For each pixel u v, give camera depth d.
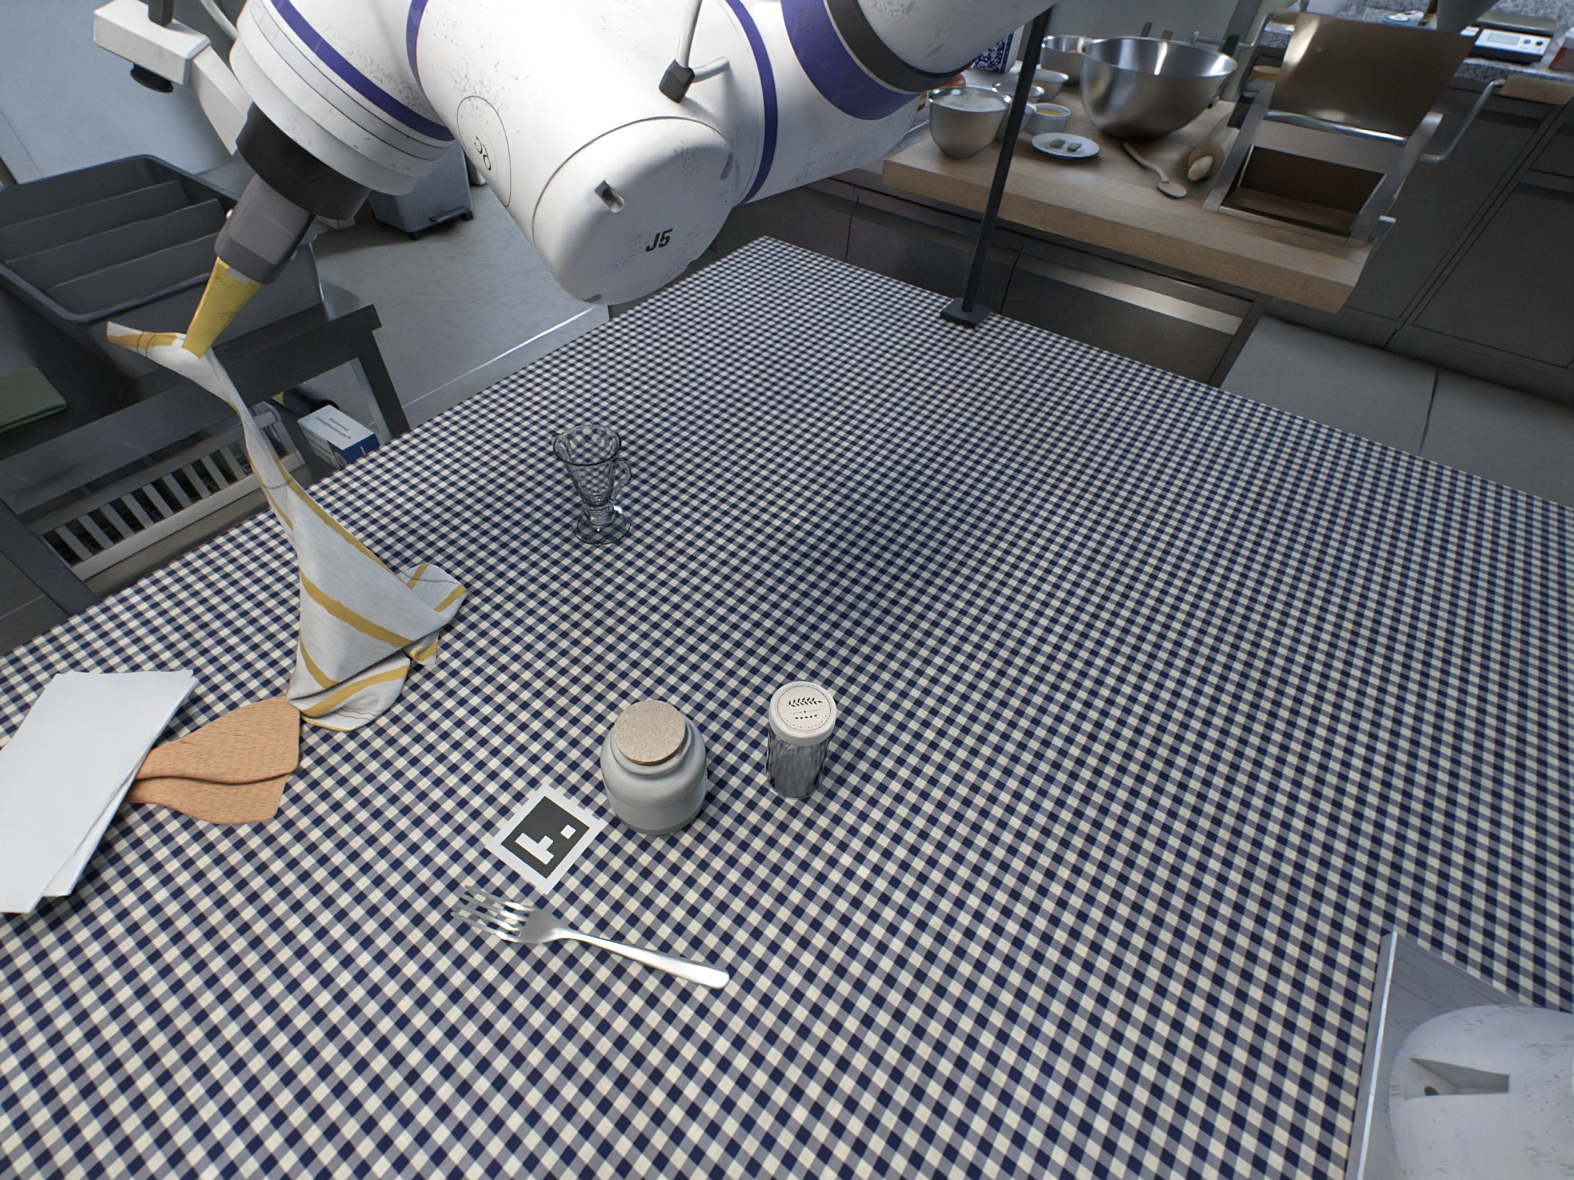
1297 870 0.574
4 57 2.449
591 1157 0.445
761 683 0.678
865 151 0.416
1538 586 0.788
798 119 0.361
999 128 1.501
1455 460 2.370
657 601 0.741
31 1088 0.460
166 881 0.546
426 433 0.915
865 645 0.711
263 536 0.788
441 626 0.694
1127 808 0.605
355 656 0.627
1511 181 2.333
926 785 0.614
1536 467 2.356
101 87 2.666
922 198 1.571
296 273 1.095
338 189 0.398
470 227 3.347
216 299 0.432
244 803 0.584
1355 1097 0.475
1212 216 1.372
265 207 0.383
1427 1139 0.429
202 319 0.448
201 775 0.587
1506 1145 0.397
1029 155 1.568
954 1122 0.461
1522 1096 0.400
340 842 0.569
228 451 1.233
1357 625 0.744
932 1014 0.501
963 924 0.541
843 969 0.518
